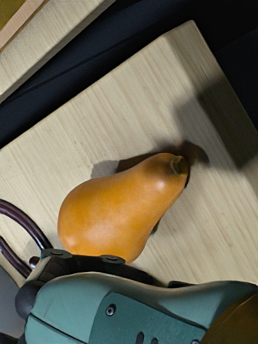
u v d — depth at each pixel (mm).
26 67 612
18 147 591
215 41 1370
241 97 434
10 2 567
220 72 395
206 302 195
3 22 592
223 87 394
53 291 223
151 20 1189
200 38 393
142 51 398
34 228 645
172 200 416
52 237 634
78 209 444
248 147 394
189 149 411
